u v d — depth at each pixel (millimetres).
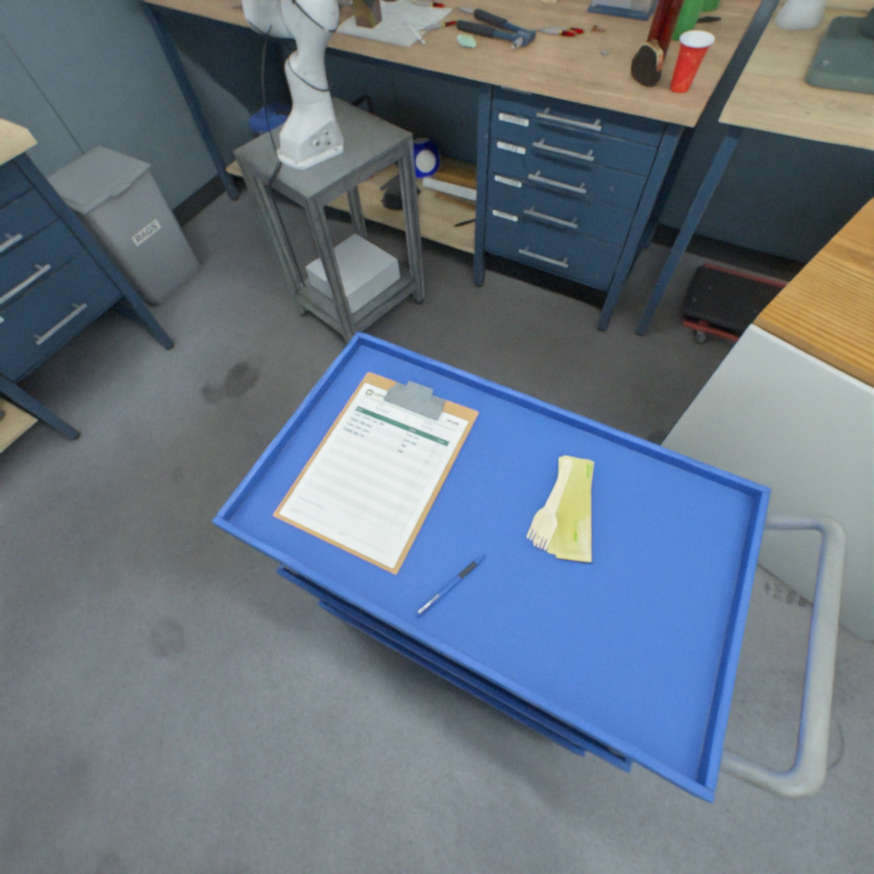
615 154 1488
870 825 1223
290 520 778
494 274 2271
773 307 1062
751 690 1372
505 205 1826
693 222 1573
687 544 732
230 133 2596
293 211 2587
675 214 2186
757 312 1944
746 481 753
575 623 683
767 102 1264
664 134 1379
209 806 1293
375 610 680
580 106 1433
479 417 864
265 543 739
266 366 2052
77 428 1934
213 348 2118
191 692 1432
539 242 1879
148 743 1372
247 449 1849
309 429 867
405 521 767
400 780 1301
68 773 1348
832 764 1283
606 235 1714
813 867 1188
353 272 1955
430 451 829
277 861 1230
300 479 814
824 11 1488
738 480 754
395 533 758
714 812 1242
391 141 1546
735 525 744
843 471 1117
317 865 1222
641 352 2000
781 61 1362
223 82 2450
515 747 1327
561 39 1502
